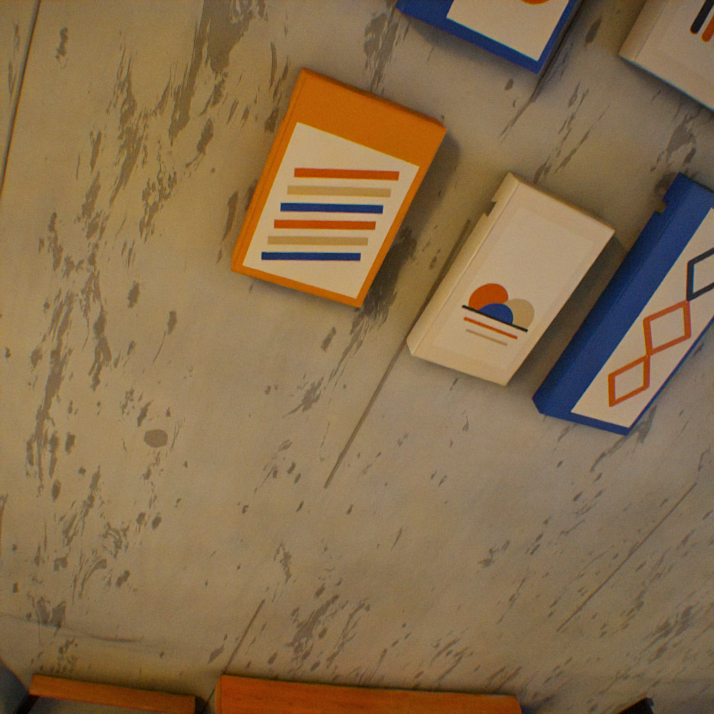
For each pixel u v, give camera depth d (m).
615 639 1.393
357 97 0.622
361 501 1.001
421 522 1.050
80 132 0.634
